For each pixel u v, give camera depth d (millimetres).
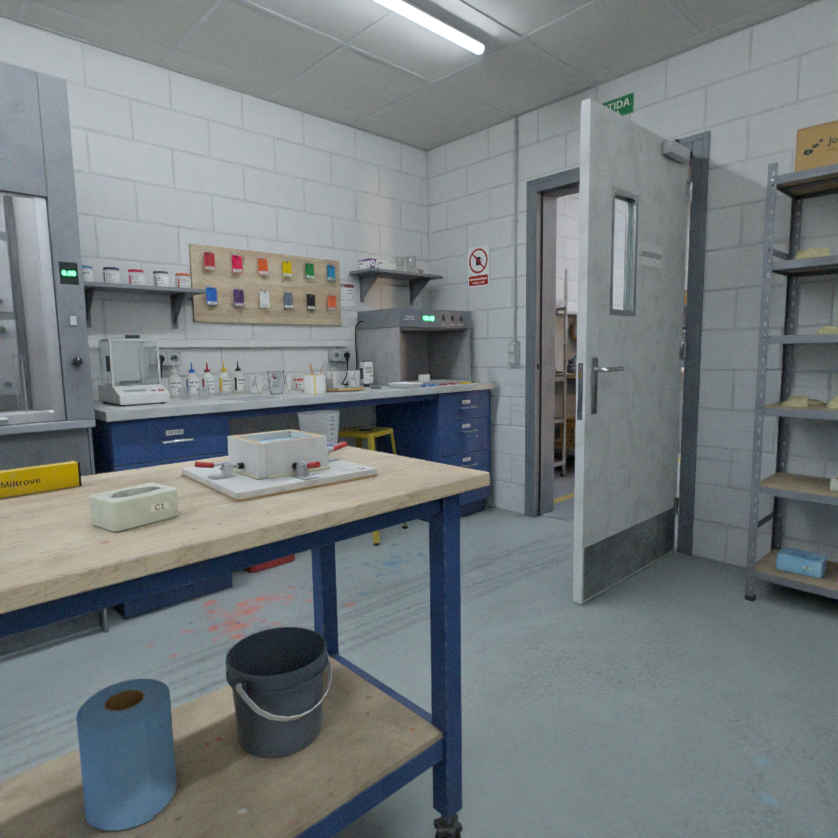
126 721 991
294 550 957
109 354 2498
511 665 2032
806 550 2691
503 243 3810
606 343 2466
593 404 2419
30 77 1958
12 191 1948
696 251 2912
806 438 2648
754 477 2458
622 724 1704
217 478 1104
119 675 2007
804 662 2022
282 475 1124
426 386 3520
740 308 2800
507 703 1813
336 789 1091
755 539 2478
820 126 2237
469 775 1508
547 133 3490
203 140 3120
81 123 2725
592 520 2500
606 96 3196
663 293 2800
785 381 2668
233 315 3290
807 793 1430
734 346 2836
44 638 2223
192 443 2521
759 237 2711
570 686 1900
